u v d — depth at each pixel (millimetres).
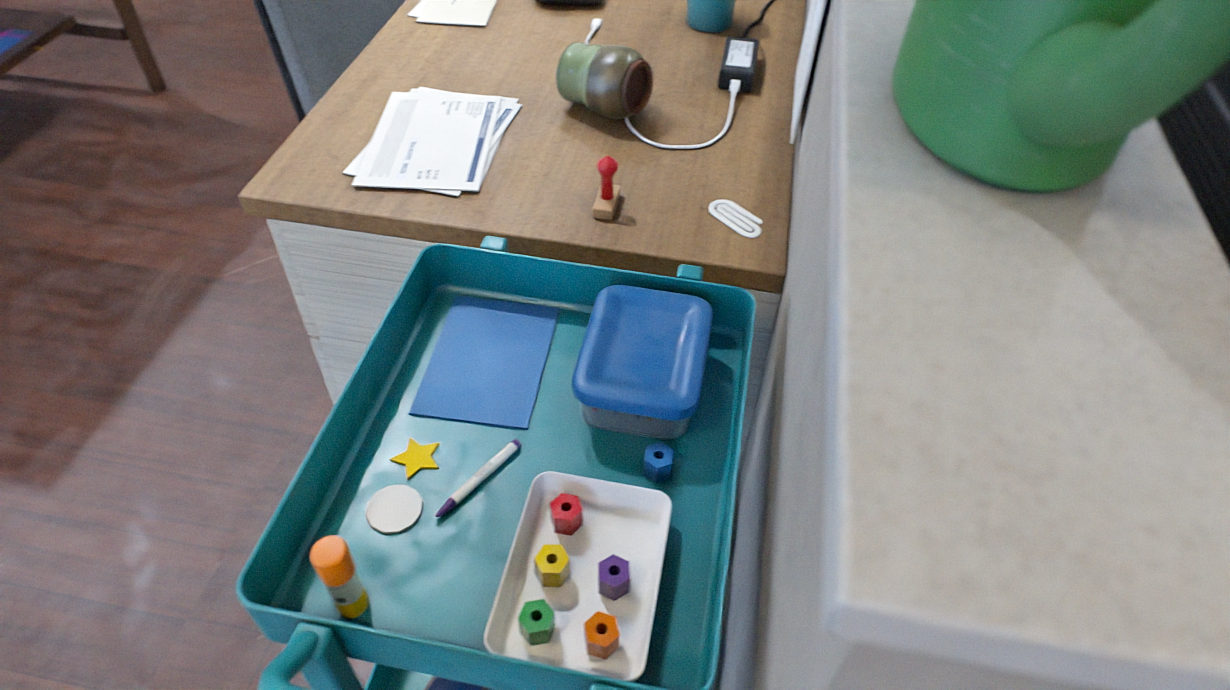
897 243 336
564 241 845
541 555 586
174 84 2461
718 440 693
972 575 234
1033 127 324
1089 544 241
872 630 236
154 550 1398
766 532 626
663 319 718
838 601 231
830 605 238
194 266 1900
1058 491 254
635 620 579
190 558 1389
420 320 781
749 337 701
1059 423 273
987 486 255
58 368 1675
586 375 665
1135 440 269
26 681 1242
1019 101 326
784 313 771
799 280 679
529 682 523
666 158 954
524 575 601
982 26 333
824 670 329
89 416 1592
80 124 2299
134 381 1656
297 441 1563
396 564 607
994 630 224
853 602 229
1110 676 228
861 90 422
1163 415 276
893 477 256
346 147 954
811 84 886
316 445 613
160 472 1507
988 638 226
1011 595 230
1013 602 228
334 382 1112
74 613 1318
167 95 2417
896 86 406
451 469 666
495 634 562
